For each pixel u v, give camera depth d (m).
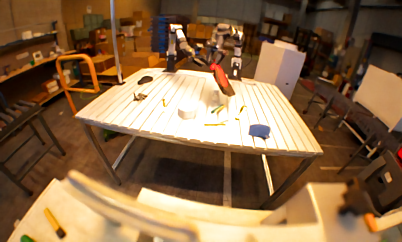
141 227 0.158
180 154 1.498
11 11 0.825
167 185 1.175
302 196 0.241
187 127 0.646
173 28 0.931
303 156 0.605
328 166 1.434
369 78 1.510
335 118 2.588
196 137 0.597
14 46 1.134
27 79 1.577
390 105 1.116
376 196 0.946
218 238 0.158
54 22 1.815
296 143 0.612
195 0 9.366
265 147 0.579
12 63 1.186
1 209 0.426
